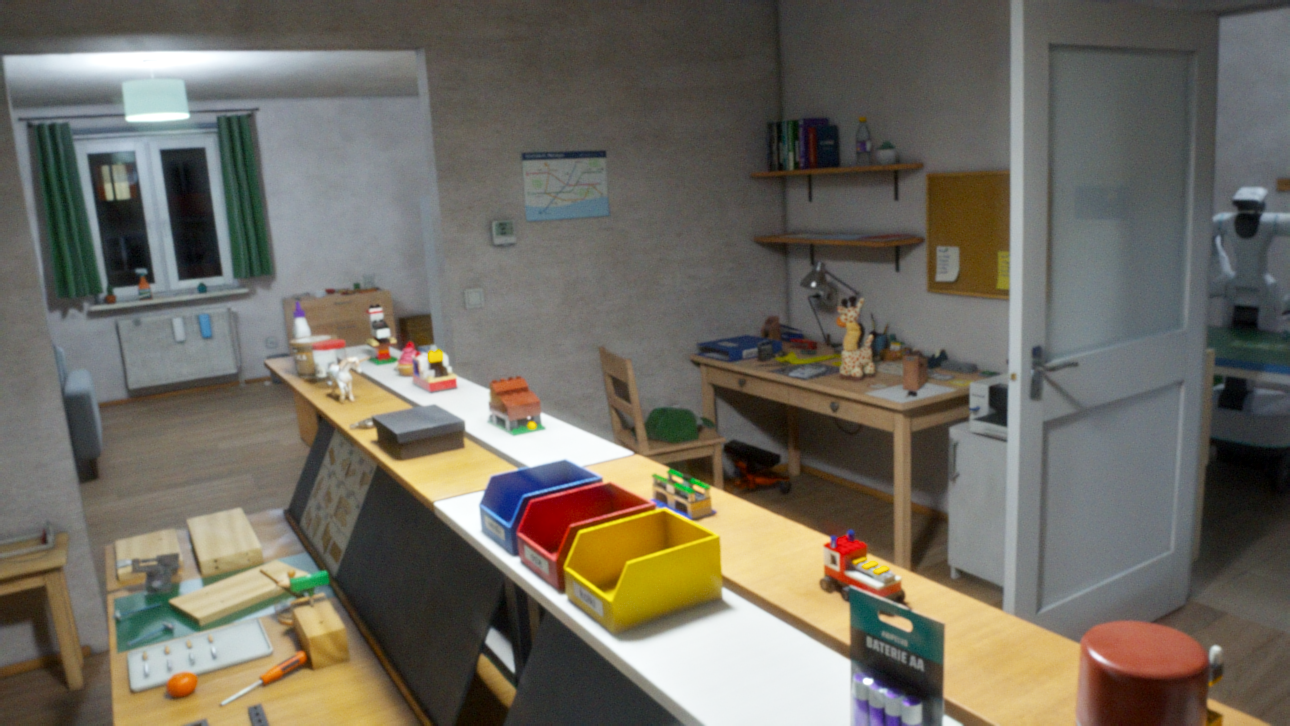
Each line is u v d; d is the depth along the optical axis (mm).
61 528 3298
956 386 3580
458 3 3777
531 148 4032
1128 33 2606
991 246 3706
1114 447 2873
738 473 4816
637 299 4414
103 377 7839
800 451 4999
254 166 8012
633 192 4321
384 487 2052
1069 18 2469
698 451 4119
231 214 8030
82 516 3329
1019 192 2477
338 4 3539
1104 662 470
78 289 7490
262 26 3411
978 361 3870
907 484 3498
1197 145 2855
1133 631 496
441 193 3856
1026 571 2714
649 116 4308
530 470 1221
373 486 2111
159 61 5654
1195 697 454
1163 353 2915
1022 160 2452
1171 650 473
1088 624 2922
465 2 3791
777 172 4423
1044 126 2476
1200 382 3052
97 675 3242
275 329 8524
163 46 3252
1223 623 3078
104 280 7843
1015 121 2451
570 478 1240
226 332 8185
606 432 4429
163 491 5372
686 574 932
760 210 4711
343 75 7069
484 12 3838
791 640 865
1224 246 5923
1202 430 3452
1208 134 2878
